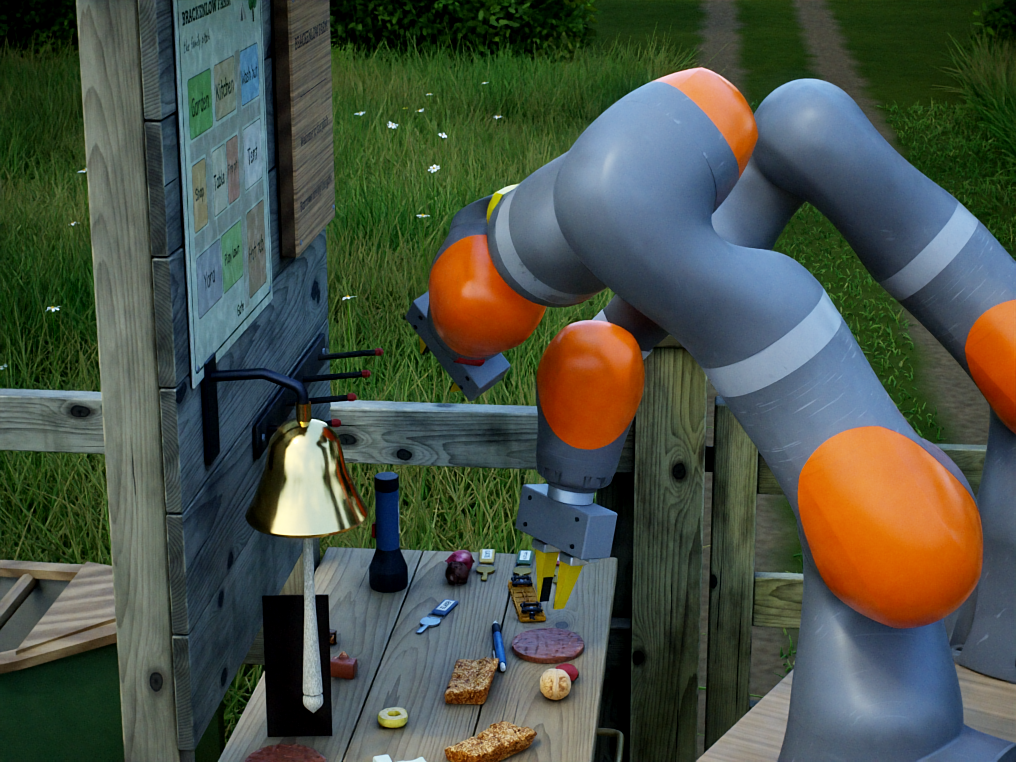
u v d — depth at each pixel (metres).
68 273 6.733
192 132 1.907
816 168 2.226
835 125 2.218
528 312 2.059
